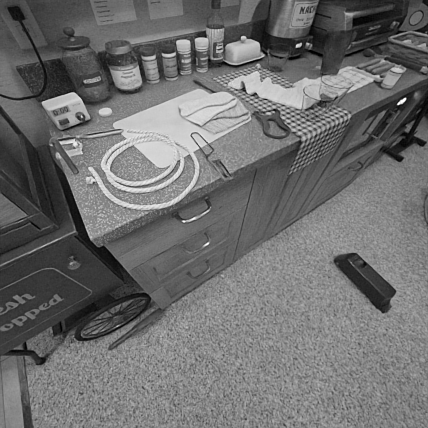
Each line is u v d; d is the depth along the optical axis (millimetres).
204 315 1142
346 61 920
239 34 907
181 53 760
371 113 947
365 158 1286
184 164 521
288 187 876
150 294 830
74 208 698
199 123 597
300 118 646
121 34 702
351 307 1175
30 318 680
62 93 705
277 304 1179
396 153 1903
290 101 689
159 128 605
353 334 1098
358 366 1019
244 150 555
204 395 950
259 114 645
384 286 1124
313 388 969
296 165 681
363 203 1612
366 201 1624
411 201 1629
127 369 1001
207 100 628
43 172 653
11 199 420
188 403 933
